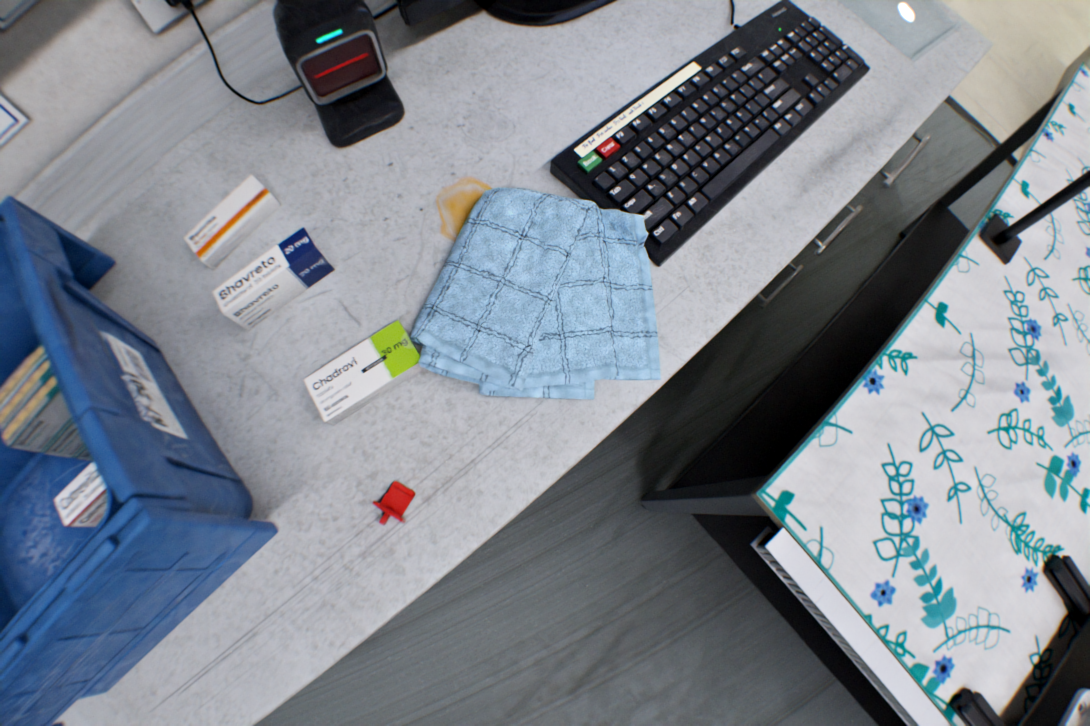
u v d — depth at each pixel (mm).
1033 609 469
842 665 957
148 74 472
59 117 425
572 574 1249
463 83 561
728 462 1093
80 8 362
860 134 539
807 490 526
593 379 443
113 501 231
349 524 431
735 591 1224
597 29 585
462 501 436
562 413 455
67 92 413
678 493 953
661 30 584
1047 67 1777
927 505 515
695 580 1236
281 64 575
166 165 546
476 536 427
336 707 1155
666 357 467
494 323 444
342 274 496
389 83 545
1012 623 467
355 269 497
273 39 539
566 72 563
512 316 445
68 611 219
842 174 522
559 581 1245
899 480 524
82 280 406
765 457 1093
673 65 566
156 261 508
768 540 534
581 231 470
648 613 1217
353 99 533
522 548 1270
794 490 526
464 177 523
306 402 461
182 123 536
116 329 389
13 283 326
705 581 1235
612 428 451
